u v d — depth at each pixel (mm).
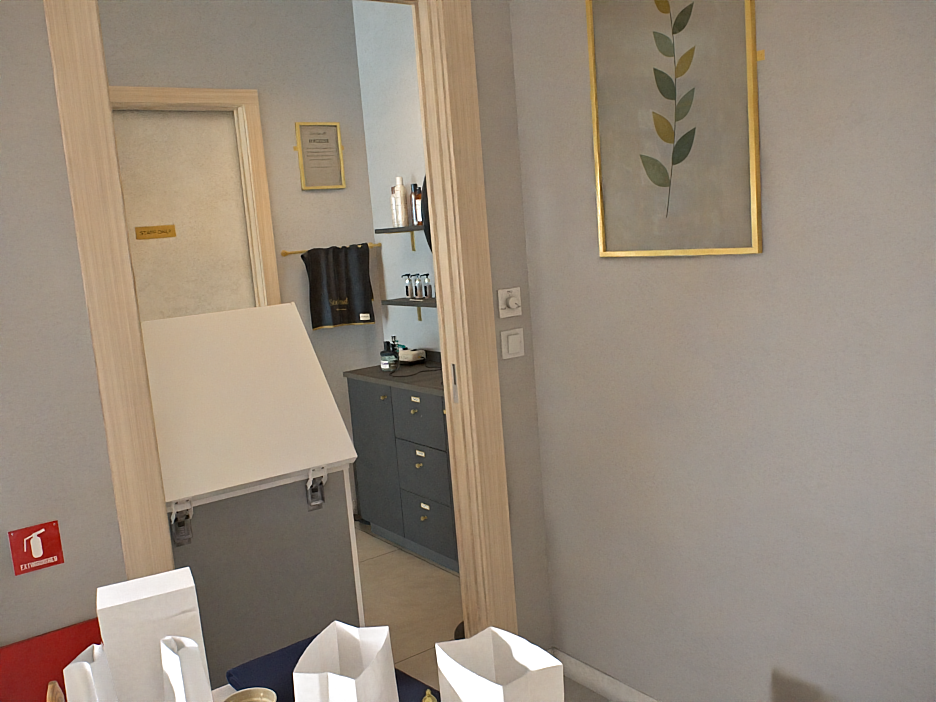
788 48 1829
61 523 1885
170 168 3920
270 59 4083
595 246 2381
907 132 1657
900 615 1822
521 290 2619
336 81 4296
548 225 2522
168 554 2018
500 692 1046
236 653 2362
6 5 1746
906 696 1838
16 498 1827
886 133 1690
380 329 4558
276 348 2546
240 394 2413
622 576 2498
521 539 2696
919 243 1672
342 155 4325
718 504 2173
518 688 1059
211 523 2292
